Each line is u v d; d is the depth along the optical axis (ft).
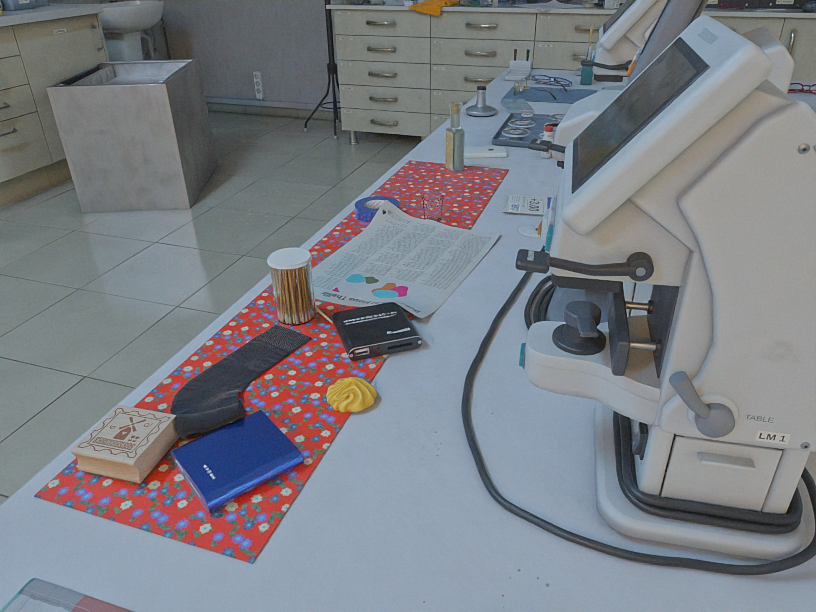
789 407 1.414
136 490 1.816
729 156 1.191
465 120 5.459
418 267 3.017
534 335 1.735
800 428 1.433
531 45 11.525
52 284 8.303
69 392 6.300
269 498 1.784
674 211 1.289
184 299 7.910
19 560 1.624
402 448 1.961
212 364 2.352
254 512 1.741
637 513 1.645
